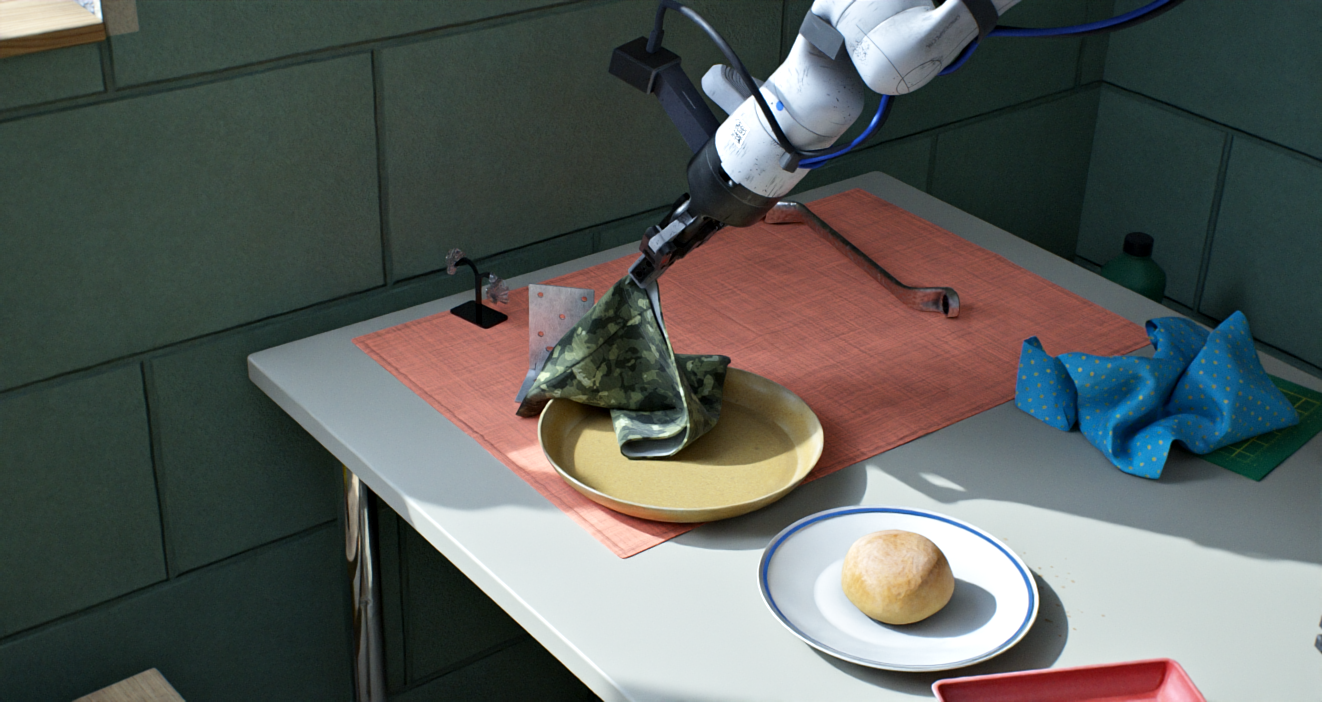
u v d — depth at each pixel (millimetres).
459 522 1462
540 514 1475
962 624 1355
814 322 1779
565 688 2206
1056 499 1517
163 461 1724
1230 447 1595
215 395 1729
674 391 1582
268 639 1890
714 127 1460
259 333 1731
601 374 1569
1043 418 1622
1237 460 1576
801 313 1797
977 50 2195
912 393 1663
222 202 1651
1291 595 1410
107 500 1704
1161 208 2347
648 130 1926
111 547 1728
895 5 1300
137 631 1786
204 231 1651
